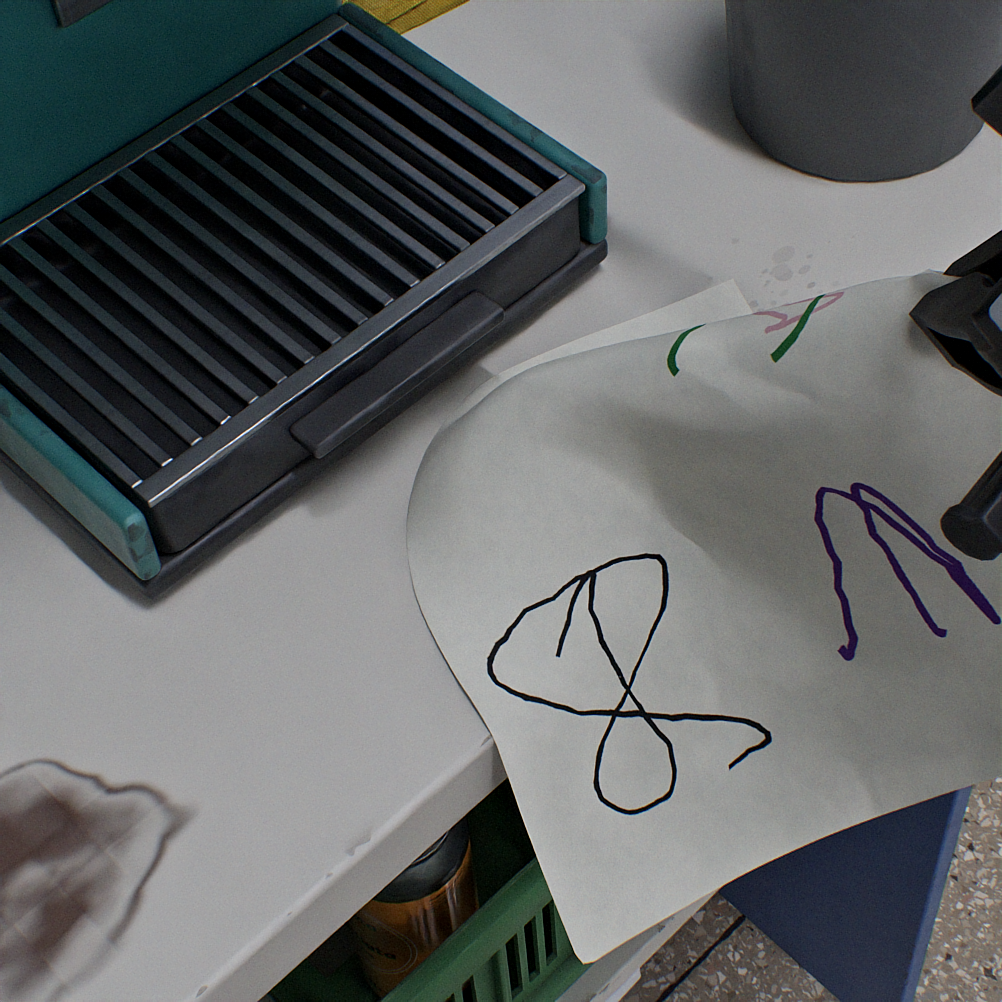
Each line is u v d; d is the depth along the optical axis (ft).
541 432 1.873
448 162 2.085
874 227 2.207
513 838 3.072
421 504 1.970
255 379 2.033
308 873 1.754
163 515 1.855
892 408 1.655
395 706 1.854
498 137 2.105
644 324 2.127
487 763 1.850
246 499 1.935
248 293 2.108
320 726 1.845
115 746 1.844
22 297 1.994
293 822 1.786
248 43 2.188
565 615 1.894
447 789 1.817
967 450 1.688
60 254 2.134
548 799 1.857
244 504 1.946
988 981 4.744
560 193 2.048
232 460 1.880
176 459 1.854
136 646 1.912
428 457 1.996
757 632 1.923
